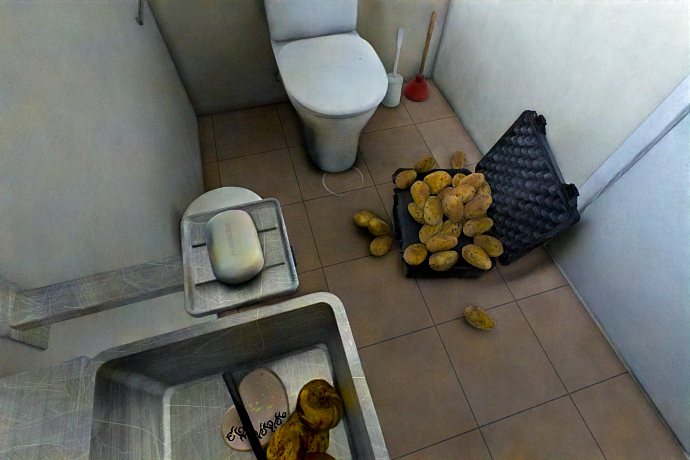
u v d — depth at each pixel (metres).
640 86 0.927
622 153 1.005
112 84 0.780
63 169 0.520
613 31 0.961
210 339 0.361
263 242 0.415
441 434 1.053
